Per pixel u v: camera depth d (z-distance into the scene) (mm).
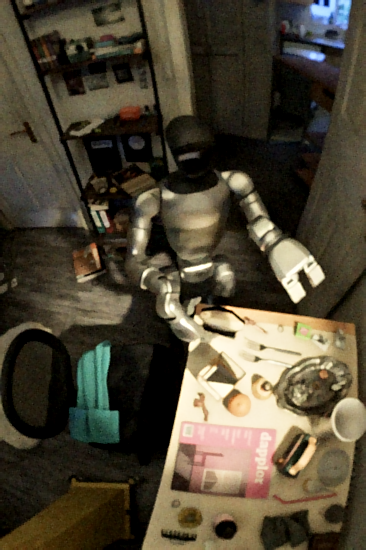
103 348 1245
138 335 1770
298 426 692
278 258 507
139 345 1221
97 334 1840
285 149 2293
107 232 1957
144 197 728
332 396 694
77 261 2102
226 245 1923
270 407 744
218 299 1157
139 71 1041
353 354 730
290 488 614
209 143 546
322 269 1192
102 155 1566
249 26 1424
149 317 1809
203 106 2343
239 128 2427
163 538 638
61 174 1792
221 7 1348
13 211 2318
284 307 1612
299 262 481
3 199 2196
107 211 1815
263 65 1715
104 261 2105
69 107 1311
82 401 1134
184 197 712
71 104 1291
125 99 1208
